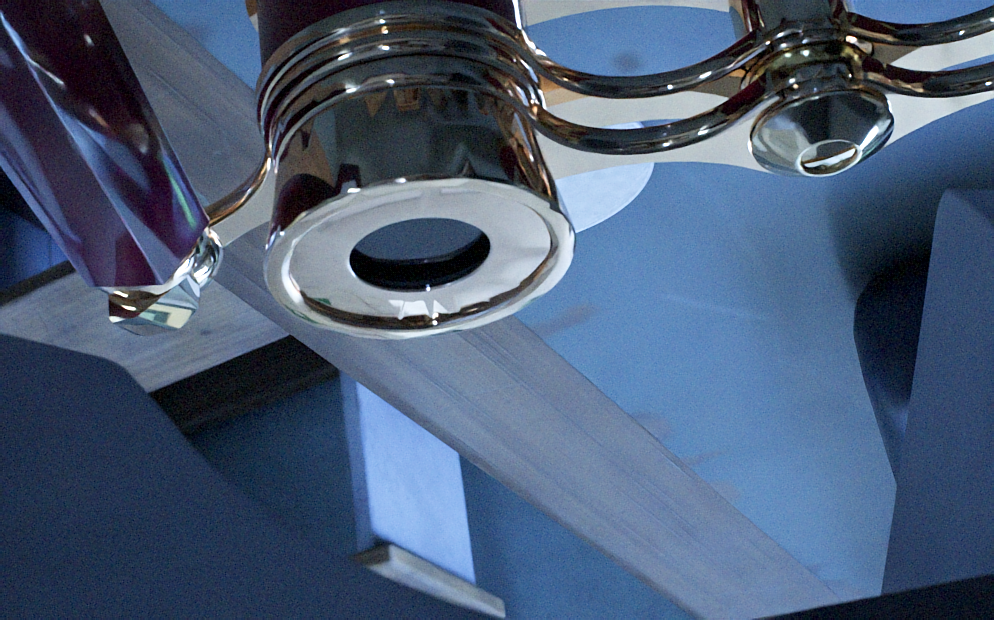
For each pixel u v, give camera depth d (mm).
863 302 273
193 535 98
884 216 264
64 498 103
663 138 164
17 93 140
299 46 155
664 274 270
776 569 375
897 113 164
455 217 153
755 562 370
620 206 251
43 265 1887
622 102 166
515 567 1767
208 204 177
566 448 316
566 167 165
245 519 99
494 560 1779
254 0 168
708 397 304
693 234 262
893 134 166
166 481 103
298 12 158
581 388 298
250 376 1904
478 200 151
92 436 110
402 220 152
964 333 156
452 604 92
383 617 91
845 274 276
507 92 155
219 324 1649
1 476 106
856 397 311
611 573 1723
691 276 271
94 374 120
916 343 266
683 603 385
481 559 1786
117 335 1643
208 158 234
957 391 158
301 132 154
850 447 328
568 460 320
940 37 164
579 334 281
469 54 154
